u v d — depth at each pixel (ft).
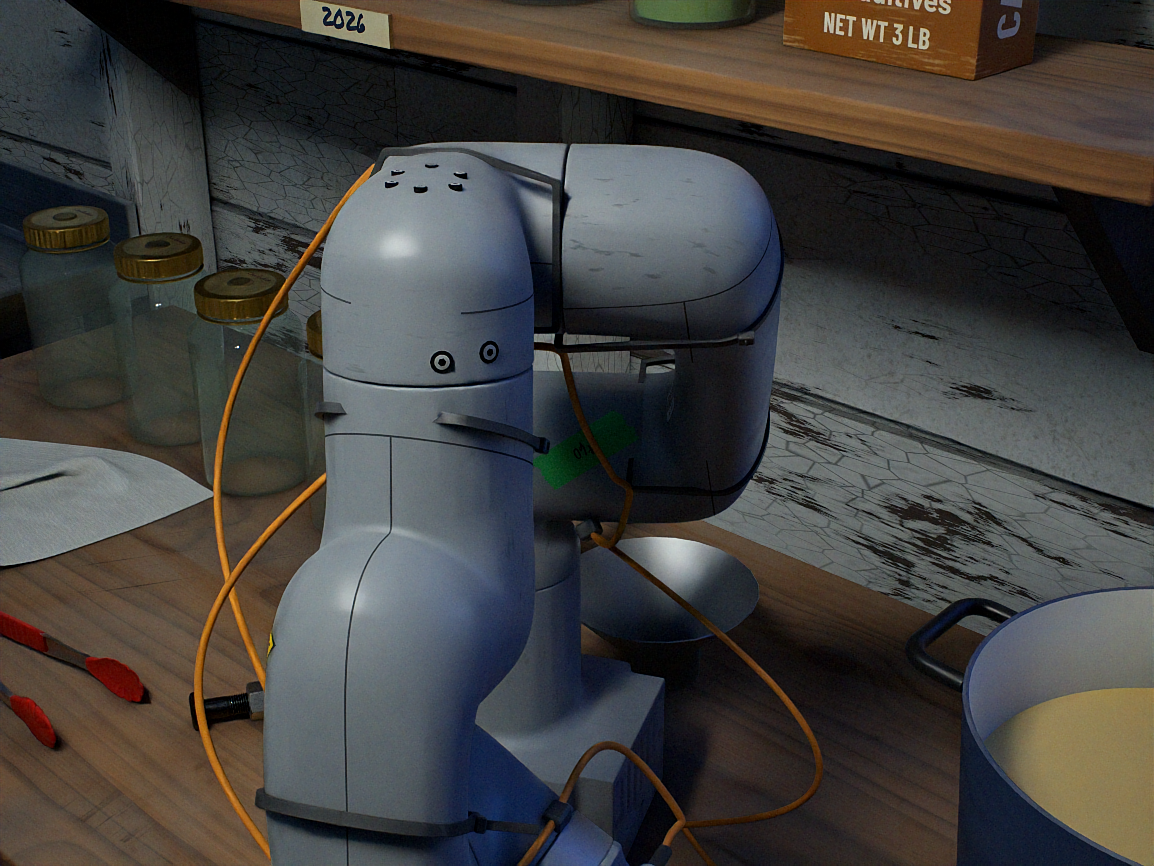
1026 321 3.758
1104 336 3.632
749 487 4.536
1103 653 2.837
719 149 4.217
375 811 1.803
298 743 1.814
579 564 2.868
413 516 1.865
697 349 2.176
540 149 2.118
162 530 4.144
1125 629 2.825
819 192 4.043
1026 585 4.000
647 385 2.688
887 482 4.193
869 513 4.269
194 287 4.161
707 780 3.200
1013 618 2.708
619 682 3.083
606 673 3.111
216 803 3.140
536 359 4.493
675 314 2.099
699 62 2.906
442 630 1.796
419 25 3.300
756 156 4.142
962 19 2.741
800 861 2.981
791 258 4.174
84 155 6.512
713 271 2.063
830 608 3.787
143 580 3.915
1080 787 2.620
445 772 1.809
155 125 5.615
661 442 2.618
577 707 2.970
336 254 1.839
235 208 5.900
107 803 3.141
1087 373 3.692
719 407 2.325
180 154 5.729
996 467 3.961
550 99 4.124
